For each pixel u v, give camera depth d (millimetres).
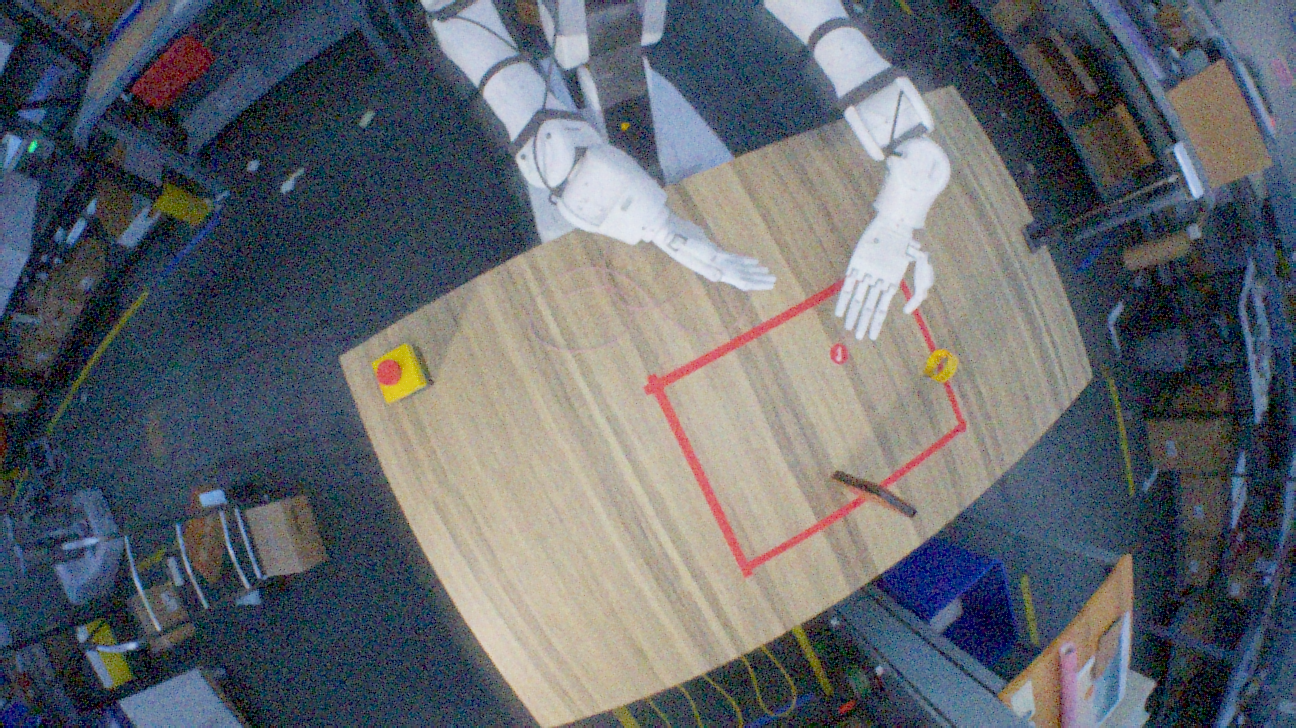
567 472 660
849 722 1169
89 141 764
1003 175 729
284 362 1402
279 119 1513
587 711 614
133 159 1085
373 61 1541
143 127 1273
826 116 1527
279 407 1384
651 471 661
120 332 1397
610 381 674
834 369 680
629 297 688
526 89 522
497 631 629
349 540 1340
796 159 717
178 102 1204
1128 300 1486
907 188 463
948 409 676
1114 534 1352
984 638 993
